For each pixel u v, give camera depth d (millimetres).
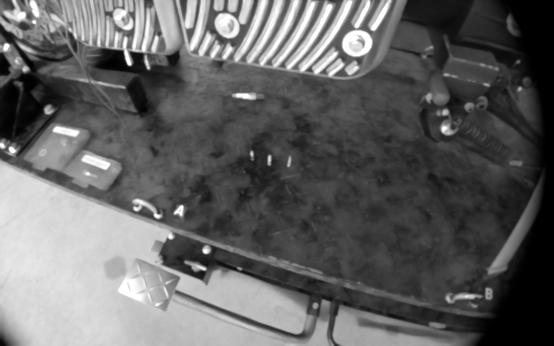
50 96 738
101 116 671
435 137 328
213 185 530
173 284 603
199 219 489
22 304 732
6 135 642
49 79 672
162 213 493
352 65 229
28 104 653
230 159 566
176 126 633
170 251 719
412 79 692
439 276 399
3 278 781
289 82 706
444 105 324
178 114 656
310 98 665
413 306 601
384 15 185
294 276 669
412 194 492
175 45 282
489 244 419
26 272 796
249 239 461
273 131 607
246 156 569
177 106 675
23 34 636
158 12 248
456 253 418
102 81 615
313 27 215
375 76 705
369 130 593
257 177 535
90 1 256
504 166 324
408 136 576
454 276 396
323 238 455
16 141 629
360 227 462
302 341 583
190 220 489
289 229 468
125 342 676
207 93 698
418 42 1456
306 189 513
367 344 643
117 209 521
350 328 671
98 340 678
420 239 439
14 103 647
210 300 738
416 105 633
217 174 545
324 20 204
